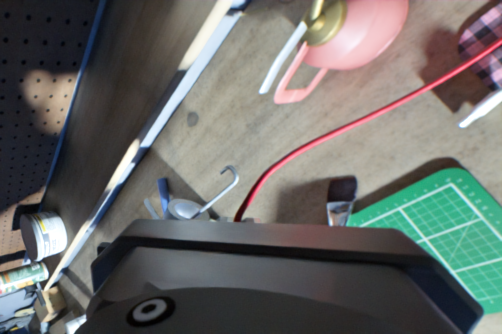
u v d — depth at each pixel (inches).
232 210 23.43
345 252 3.25
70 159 22.35
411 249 3.11
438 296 3.02
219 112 21.92
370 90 14.75
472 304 2.95
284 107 18.20
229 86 20.71
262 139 19.88
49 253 27.63
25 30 13.15
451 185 13.35
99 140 18.33
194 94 23.25
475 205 12.93
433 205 14.00
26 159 21.36
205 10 10.39
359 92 15.11
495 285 13.11
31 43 13.79
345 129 6.81
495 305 13.28
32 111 17.53
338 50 13.04
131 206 34.73
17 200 25.98
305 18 12.35
